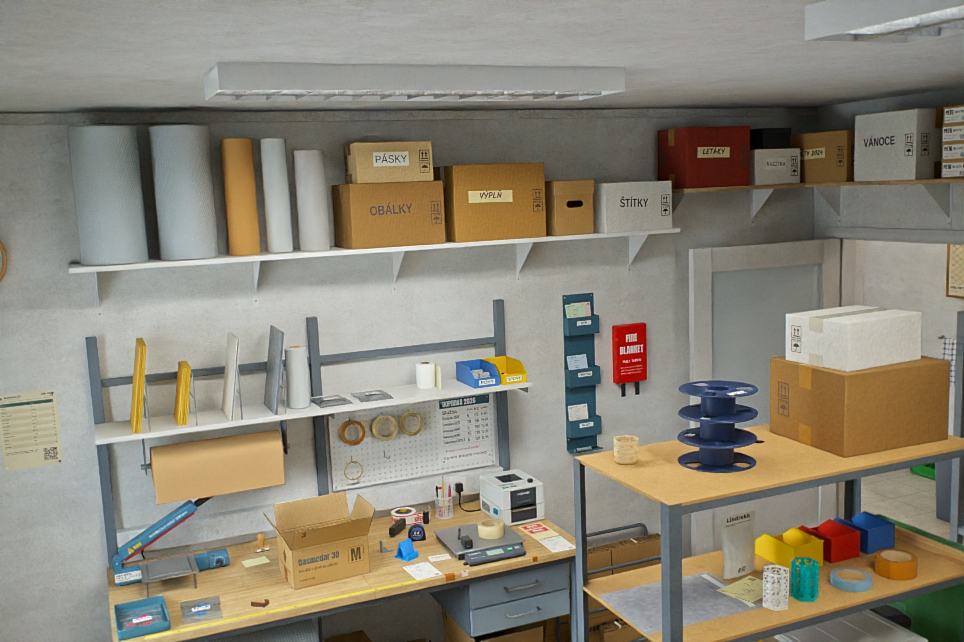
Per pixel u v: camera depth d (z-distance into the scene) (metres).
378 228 3.757
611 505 4.711
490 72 2.696
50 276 3.575
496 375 4.084
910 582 2.507
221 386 3.878
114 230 3.384
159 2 1.647
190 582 3.592
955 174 3.877
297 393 3.760
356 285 4.055
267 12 1.777
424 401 4.244
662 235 4.643
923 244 7.388
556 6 1.837
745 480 2.285
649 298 4.656
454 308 4.248
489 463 4.390
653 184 4.246
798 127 4.896
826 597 2.439
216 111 3.743
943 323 7.286
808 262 4.788
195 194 3.493
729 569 2.570
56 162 3.537
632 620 2.354
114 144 3.355
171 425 3.590
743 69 3.053
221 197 3.789
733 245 4.820
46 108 3.367
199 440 3.710
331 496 3.765
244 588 3.517
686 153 4.321
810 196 4.981
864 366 2.459
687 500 2.160
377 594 3.449
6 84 2.663
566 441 4.562
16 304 3.540
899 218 4.488
